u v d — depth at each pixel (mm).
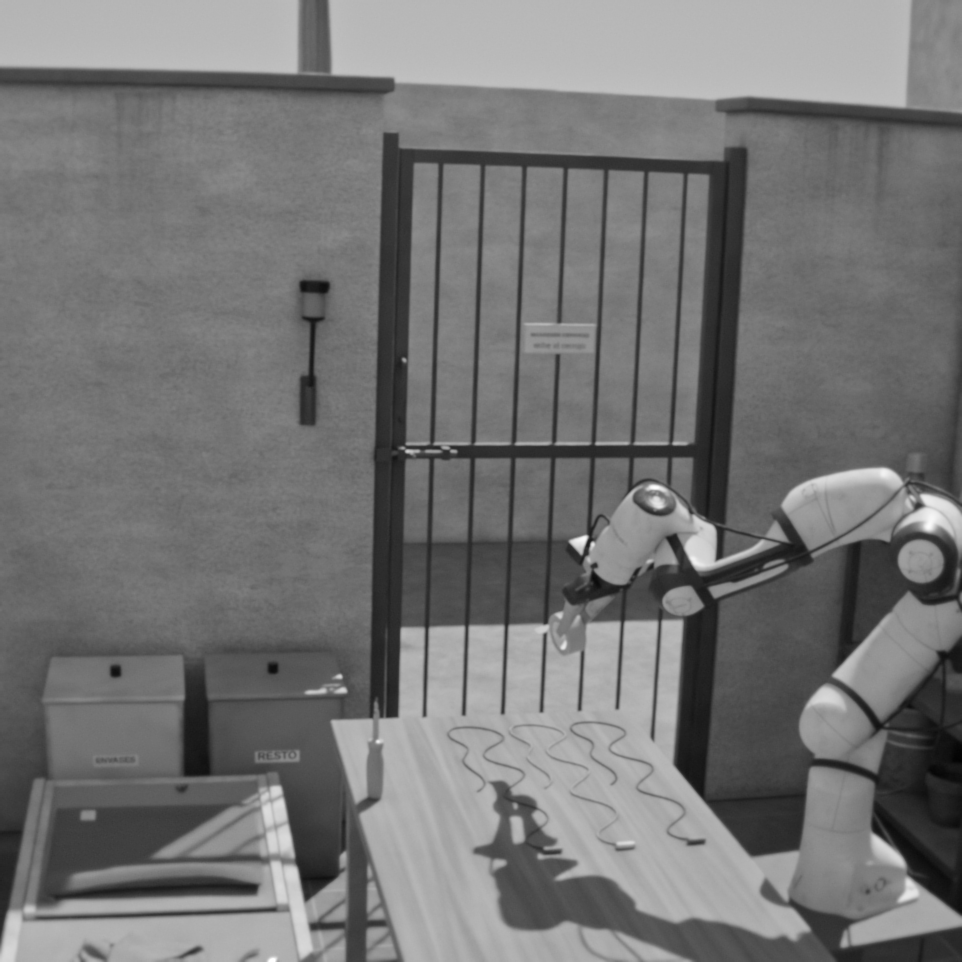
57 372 3844
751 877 2319
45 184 3749
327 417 4009
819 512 2330
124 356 3872
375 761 2551
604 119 7221
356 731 2882
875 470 2330
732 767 4453
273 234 3889
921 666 2342
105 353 3860
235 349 3926
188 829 3383
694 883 2295
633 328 7450
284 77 3792
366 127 3884
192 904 3039
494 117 7114
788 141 4119
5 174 3724
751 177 4117
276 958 2833
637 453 4239
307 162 3871
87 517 3931
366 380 4011
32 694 3990
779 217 4155
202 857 3247
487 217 7199
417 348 7253
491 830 2465
